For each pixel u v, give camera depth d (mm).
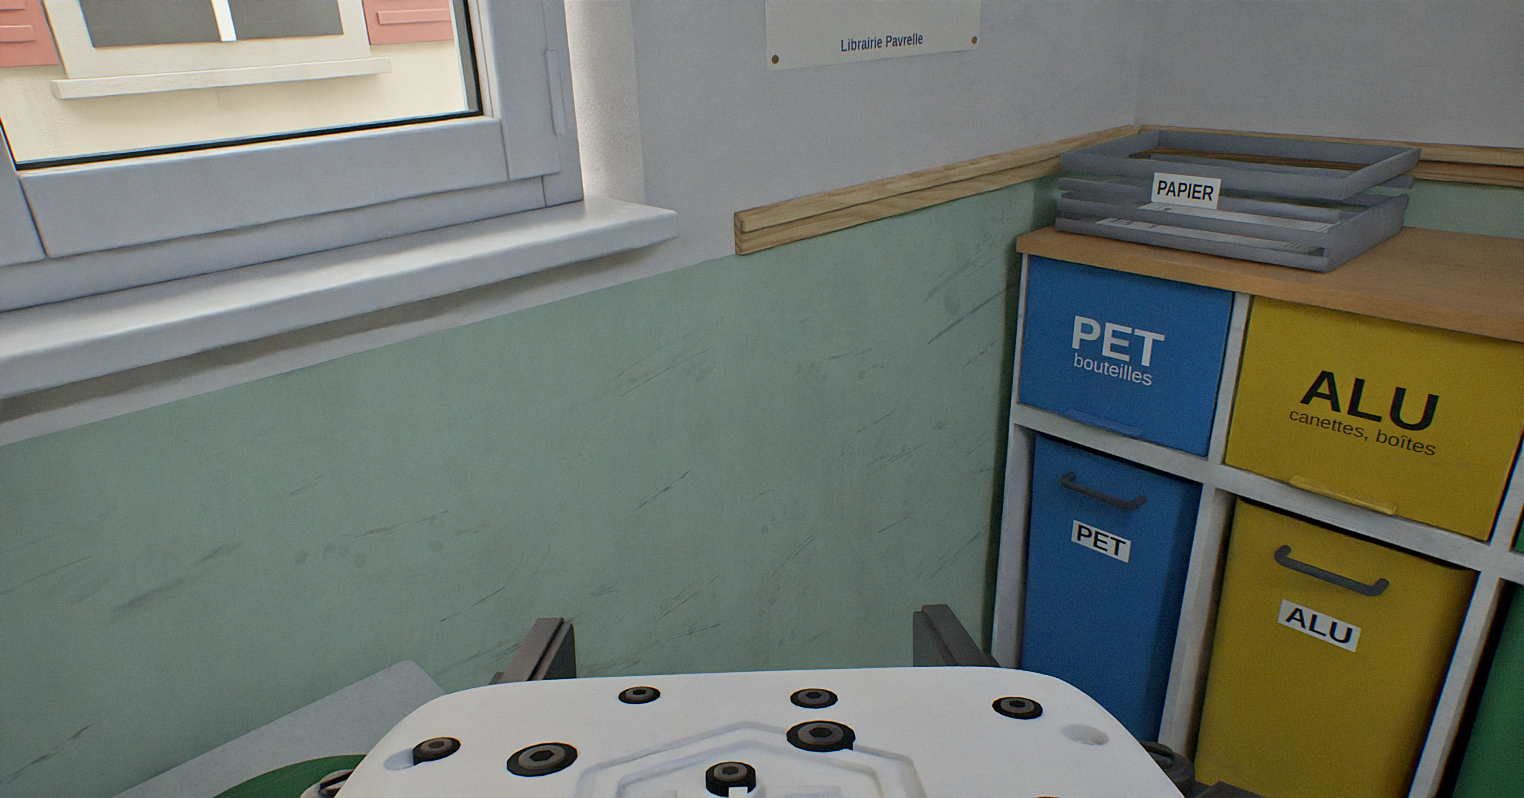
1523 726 1196
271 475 837
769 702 127
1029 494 1693
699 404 1161
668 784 108
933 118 1308
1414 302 1096
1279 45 1473
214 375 783
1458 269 1206
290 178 821
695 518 1211
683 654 1267
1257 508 1356
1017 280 1563
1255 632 1419
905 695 128
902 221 1324
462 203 956
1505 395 1076
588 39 1014
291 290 760
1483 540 1136
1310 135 1475
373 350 868
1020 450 1627
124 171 739
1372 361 1164
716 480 1218
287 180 820
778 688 132
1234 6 1502
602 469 1088
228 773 815
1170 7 1572
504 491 1006
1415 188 1400
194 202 777
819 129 1169
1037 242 1430
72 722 783
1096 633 1637
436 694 900
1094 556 1589
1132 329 1381
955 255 1429
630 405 1089
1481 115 1321
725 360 1170
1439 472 1147
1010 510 1662
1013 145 1452
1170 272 1294
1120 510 1524
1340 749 1381
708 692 131
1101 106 1590
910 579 1596
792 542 1357
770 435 1263
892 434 1447
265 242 842
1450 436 1127
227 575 835
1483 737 1238
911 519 1548
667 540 1189
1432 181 1383
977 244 1459
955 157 1364
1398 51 1367
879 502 1474
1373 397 1175
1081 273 1414
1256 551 1378
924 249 1374
